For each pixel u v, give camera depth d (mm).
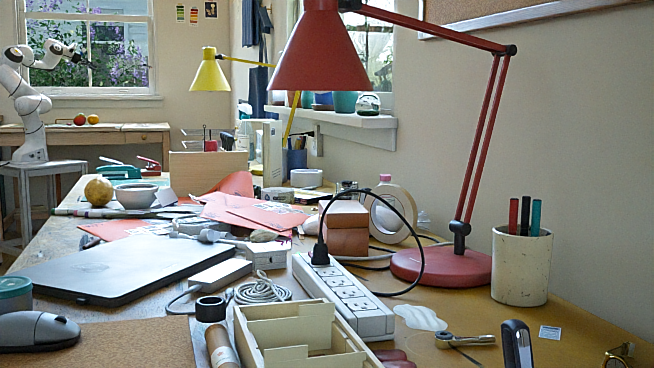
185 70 4591
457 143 1234
